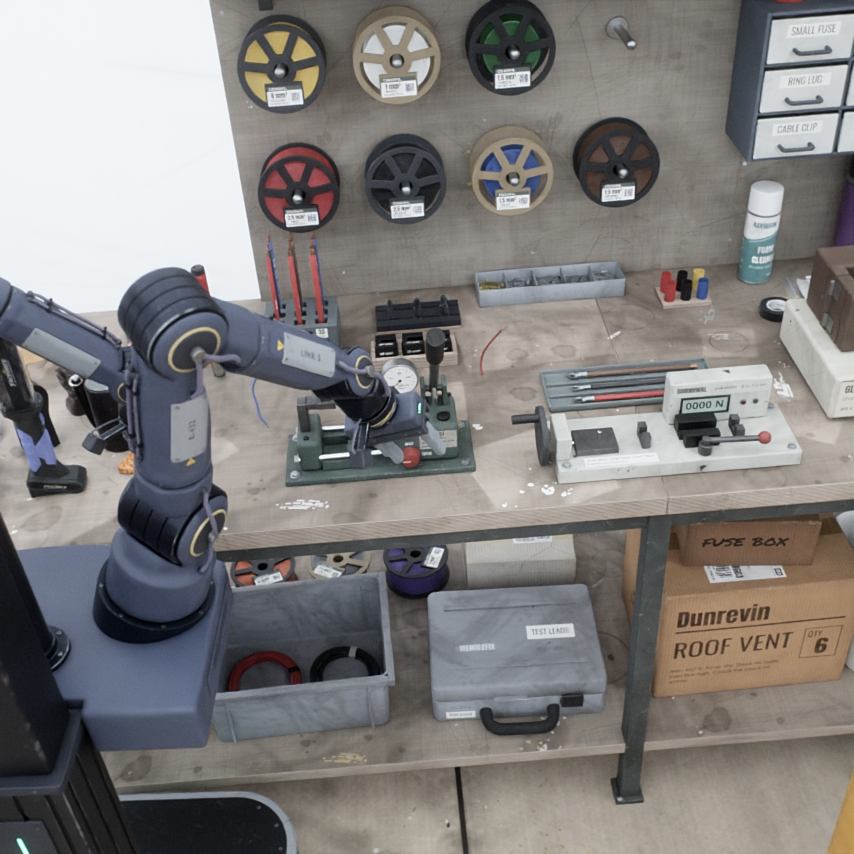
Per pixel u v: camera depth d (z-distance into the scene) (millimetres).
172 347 1060
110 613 1385
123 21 2245
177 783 2131
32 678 1217
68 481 1762
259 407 1940
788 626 2106
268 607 2335
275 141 2025
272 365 1206
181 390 1123
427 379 1978
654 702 2208
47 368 2087
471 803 2270
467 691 2140
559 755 2144
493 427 1851
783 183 2138
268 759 2155
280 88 1872
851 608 2086
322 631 2392
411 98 1894
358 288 2233
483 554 2416
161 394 1127
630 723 2089
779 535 2026
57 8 2221
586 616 2263
